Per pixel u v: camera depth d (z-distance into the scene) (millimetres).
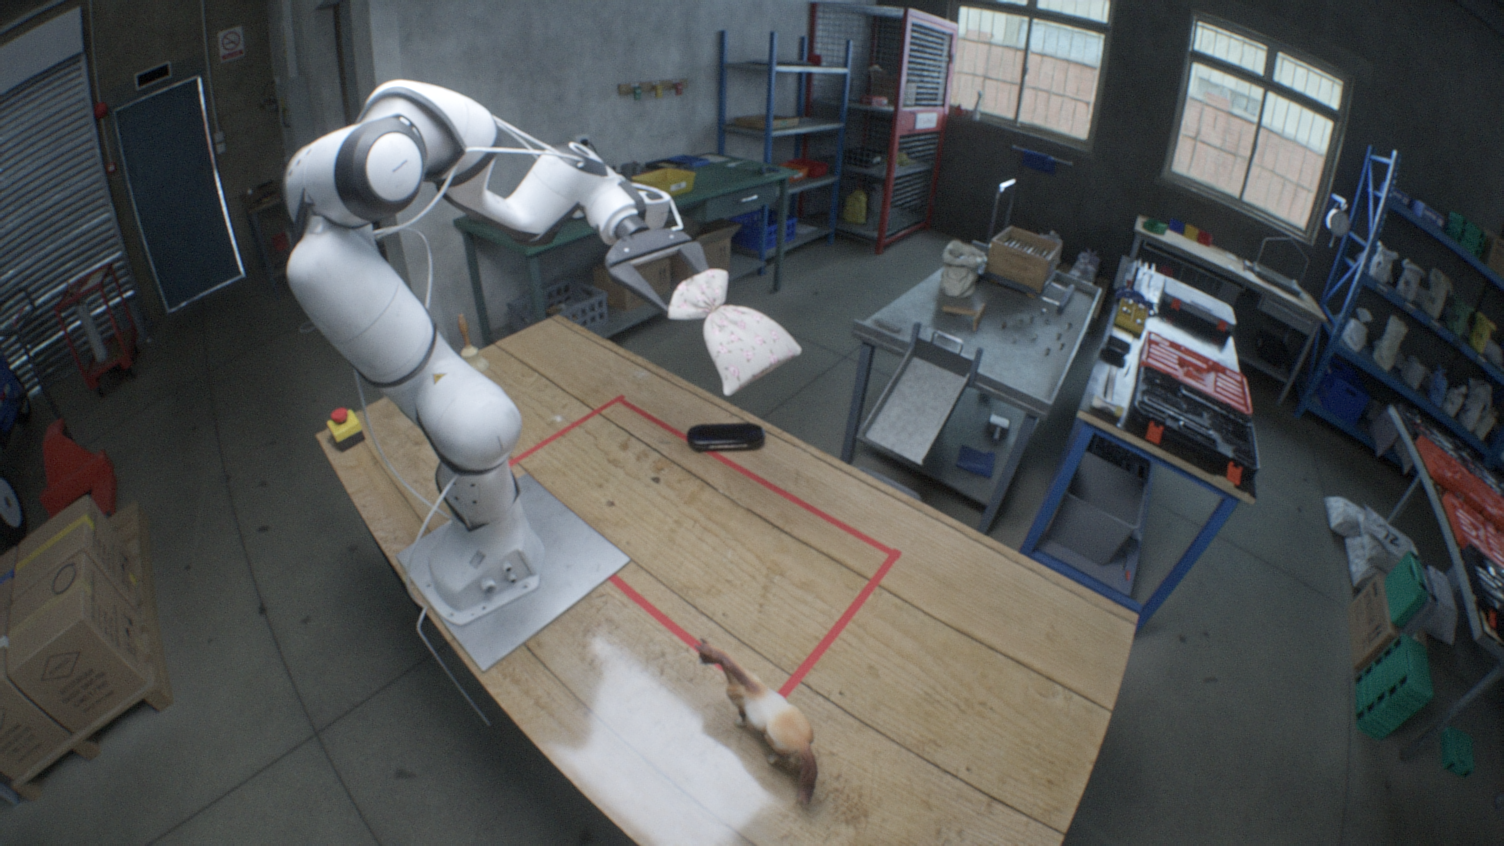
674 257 3252
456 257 2474
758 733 690
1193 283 3456
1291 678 1263
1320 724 1066
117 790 747
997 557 942
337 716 1258
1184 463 1195
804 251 4215
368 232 522
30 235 1959
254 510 1865
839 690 744
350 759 1160
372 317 519
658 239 859
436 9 1802
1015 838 536
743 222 3969
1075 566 1644
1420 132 1486
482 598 815
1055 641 789
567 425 1217
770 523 1011
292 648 1406
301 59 2541
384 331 537
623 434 1200
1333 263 2495
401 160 453
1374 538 1429
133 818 707
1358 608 1336
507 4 2032
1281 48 2157
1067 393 2780
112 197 2614
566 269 3041
